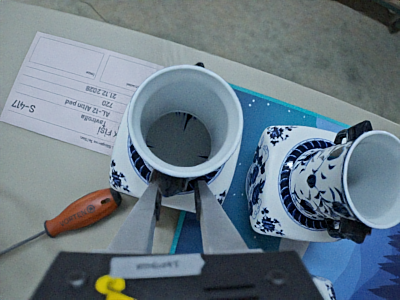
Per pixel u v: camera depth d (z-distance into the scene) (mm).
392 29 1391
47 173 280
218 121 188
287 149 235
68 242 272
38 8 308
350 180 229
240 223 295
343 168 159
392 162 179
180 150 268
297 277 85
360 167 213
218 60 325
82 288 78
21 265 261
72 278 79
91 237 276
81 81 299
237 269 90
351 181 227
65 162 285
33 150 282
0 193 270
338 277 299
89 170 287
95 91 300
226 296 78
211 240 129
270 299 76
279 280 82
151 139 267
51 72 296
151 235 145
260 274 87
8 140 280
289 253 97
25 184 275
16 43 297
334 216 188
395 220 159
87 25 312
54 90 294
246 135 312
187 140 270
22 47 298
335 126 329
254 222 240
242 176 304
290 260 94
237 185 301
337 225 230
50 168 281
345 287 298
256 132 314
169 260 93
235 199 299
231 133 159
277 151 234
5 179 273
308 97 333
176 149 268
